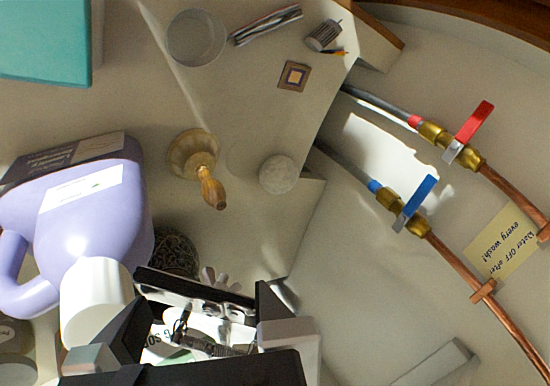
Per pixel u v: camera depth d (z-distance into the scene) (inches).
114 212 3.89
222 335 4.54
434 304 16.32
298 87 9.53
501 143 9.75
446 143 10.28
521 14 3.60
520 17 3.70
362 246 18.61
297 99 10.33
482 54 7.45
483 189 11.54
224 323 4.24
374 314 20.23
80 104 3.03
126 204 4.25
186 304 3.48
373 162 15.22
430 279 15.87
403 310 18.19
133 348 2.67
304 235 22.65
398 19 8.10
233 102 8.23
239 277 20.93
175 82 5.29
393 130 13.28
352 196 17.48
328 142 16.87
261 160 12.79
